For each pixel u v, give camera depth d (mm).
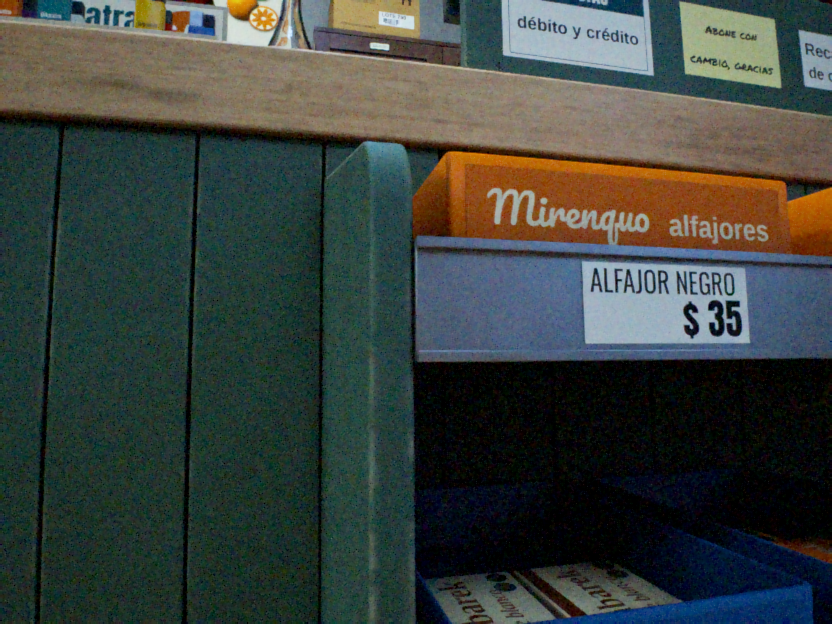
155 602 402
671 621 218
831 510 424
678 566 317
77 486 398
